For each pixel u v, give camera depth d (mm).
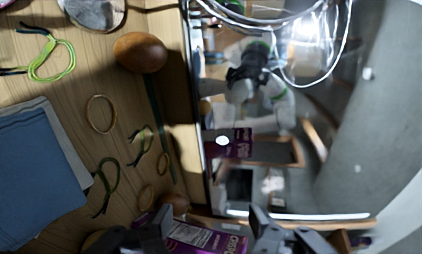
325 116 271
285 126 300
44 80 127
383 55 187
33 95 118
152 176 353
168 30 285
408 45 162
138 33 193
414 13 129
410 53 167
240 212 504
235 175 403
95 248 66
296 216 466
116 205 240
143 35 195
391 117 236
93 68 188
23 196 91
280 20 149
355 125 265
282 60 237
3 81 87
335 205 404
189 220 615
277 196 421
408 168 282
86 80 181
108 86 220
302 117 283
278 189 404
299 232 86
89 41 172
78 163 159
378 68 201
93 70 189
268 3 138
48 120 115
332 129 281
